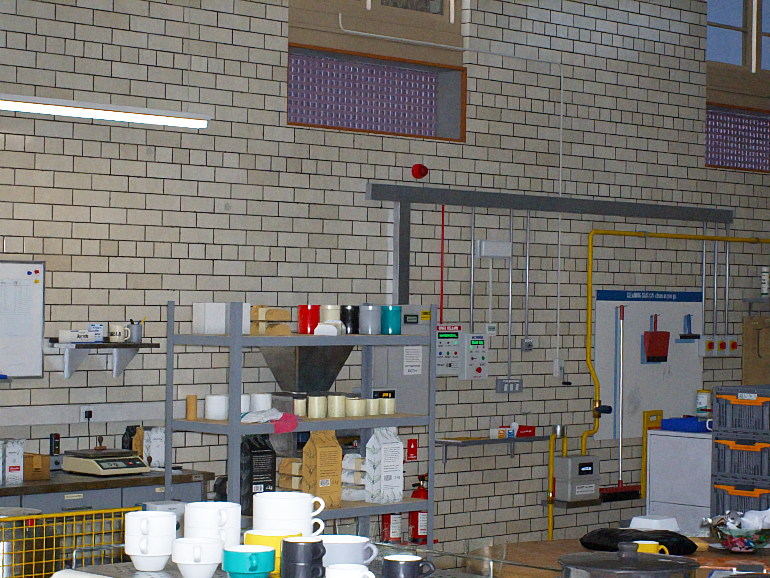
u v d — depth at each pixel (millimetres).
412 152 11999
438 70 12417
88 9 10220
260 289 11109
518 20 12705
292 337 7974
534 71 12827
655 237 13799
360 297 11688
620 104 13492
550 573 5813
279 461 11228
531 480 12848
